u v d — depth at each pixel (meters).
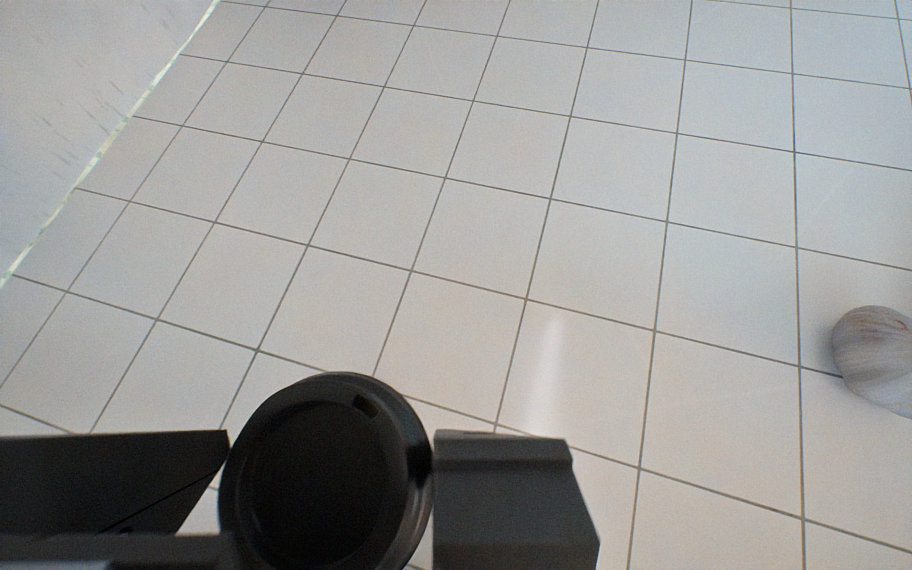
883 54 0.346
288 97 0.383
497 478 0.071
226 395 0.274
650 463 0.238
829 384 0.247
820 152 0.312
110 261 0.325
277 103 0.381
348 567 0.132
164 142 0.372
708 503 0.228
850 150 0.311
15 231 0.327
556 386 0.259
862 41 0.353
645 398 0.252
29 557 0.053
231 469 0.147
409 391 0.265
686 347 0.262
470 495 0.068
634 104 0.346
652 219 0.301
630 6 0.395
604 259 0.291
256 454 0.153
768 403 0.245
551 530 0.062
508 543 0.060
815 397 0.245
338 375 0.167
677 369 0.257
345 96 0.377
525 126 0.346
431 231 0.312
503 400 0.258
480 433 0.104
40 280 0.323
